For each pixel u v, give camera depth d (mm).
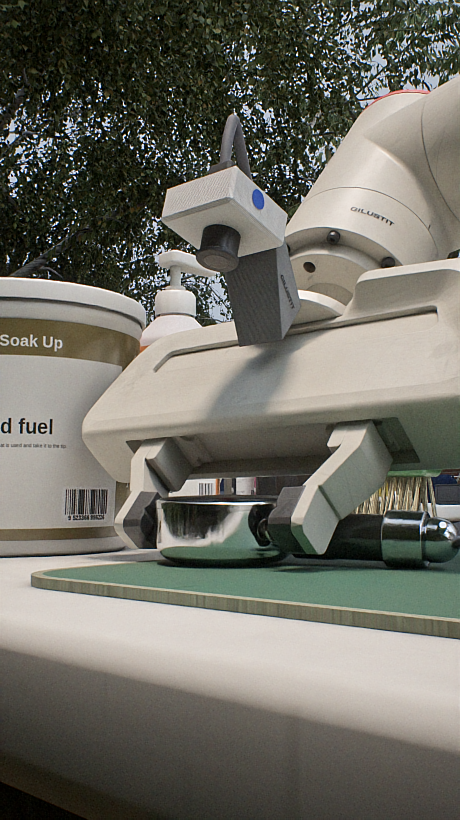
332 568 286
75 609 211
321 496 279
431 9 6773
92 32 5479
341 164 405
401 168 392
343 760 123
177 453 352
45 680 175
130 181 6805
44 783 174
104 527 414
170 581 245
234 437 340
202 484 599
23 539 388
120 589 232
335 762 124
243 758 136
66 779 168
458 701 117
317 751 126
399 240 364
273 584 236
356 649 155
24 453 390
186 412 341
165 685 150
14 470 388
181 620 191
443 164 379
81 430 404
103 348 415
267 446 335
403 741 116
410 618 172
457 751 111
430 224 384
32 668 179
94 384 410
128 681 157
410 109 401
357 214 366
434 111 383
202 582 242
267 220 315
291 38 5784
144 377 386
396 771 116
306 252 368
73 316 403
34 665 178
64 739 169
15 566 339
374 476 288
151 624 186
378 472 289
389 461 297
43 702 175
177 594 217
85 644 170
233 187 300
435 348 288
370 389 288
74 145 7273
